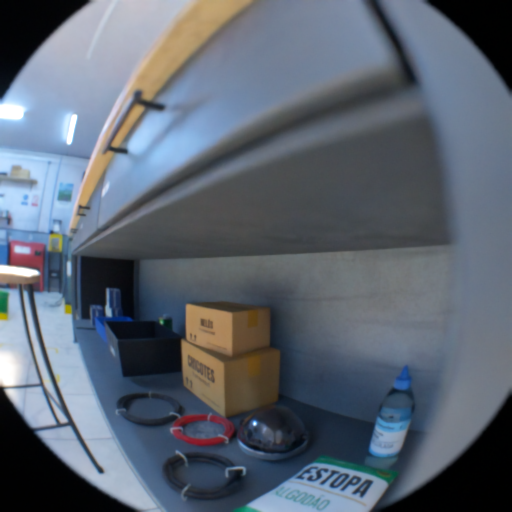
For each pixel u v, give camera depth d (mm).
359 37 77
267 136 151
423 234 369
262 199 215
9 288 3396
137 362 943
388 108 85
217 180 169
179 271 1619
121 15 1544
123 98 277
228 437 561
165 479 333
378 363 676
